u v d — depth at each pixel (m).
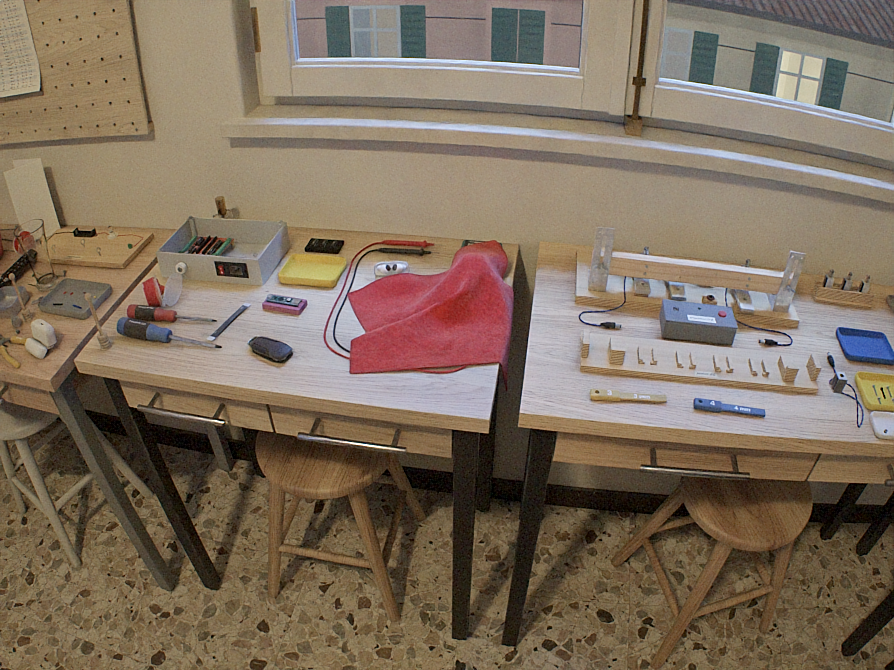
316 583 1.520
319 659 1.353
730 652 1.323
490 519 1.680
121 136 1.259
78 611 1.393
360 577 1.538
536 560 1.574
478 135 1.108
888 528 1.551
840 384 0.794
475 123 1.133
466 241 1.212
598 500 1.672
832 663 1.253
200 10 1.066
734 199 1.121
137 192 1.342
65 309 1.137
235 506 1.703
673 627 1.251
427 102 1.198
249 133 1.176
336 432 1.013
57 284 1.214
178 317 1.068
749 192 1.105
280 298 1.097
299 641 1.389
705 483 1.199
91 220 1.413
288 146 1.220
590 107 1.101
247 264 1.133
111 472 1.208
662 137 1.101
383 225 1.294
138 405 1.012
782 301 1.016
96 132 1.232
